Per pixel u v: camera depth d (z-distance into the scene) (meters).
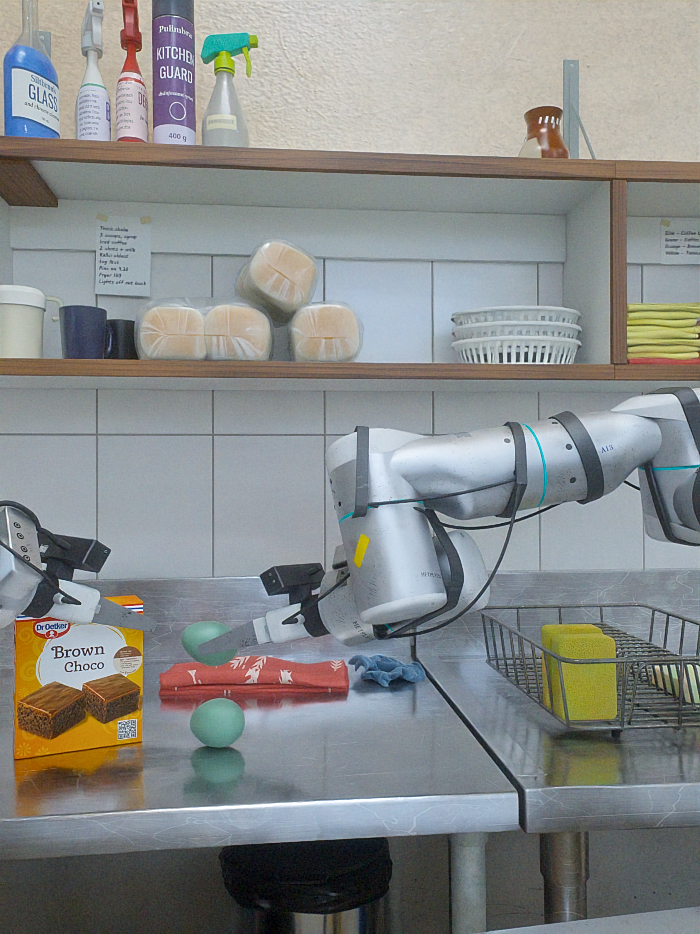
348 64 1.625
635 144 1.685
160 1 1.388
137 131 1.378
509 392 1.643
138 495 1.562
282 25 1.612
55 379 1.404
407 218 1.607
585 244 1.542
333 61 1.622
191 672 1.311
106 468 1.557
